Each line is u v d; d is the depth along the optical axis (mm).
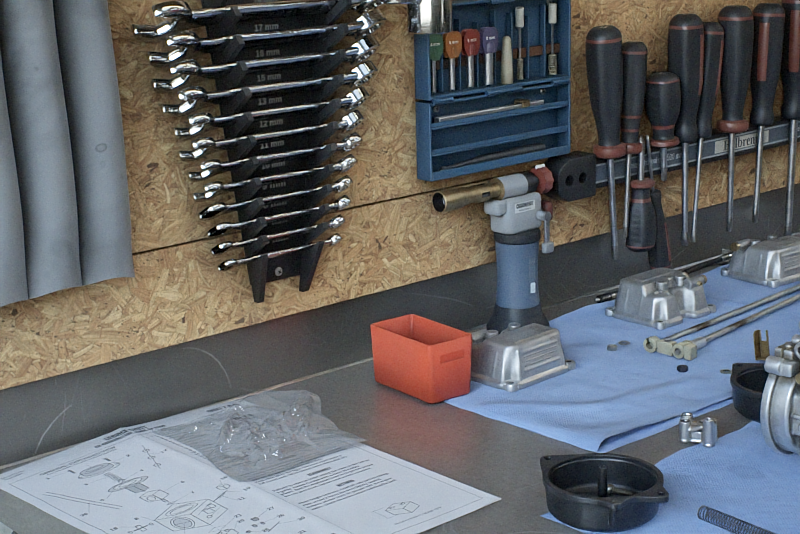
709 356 1224
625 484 961
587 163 1314
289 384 1188
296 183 1134
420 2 1102
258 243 1098
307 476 996
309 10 1091
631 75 1321
